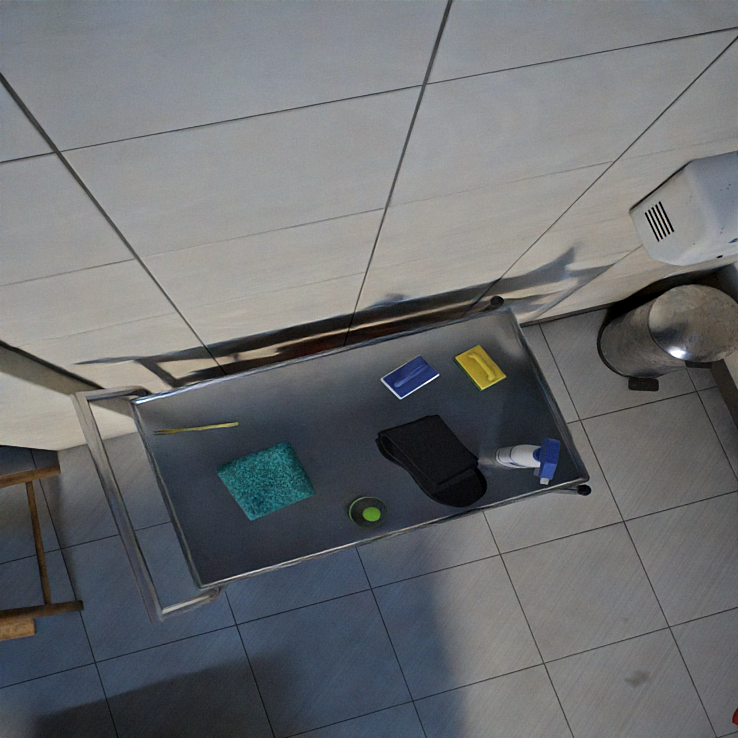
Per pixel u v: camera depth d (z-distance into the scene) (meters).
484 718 2.218
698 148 1.022
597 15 0.607
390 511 1.485
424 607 2.267
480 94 0.698
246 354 1.733
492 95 0.706
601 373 2.459
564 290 1.936
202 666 2.185
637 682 2.273
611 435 2.420
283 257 1.053
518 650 2.264
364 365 1.540
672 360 2.133
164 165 0.684
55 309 1.035
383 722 2.194
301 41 0.542
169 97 0.573
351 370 1.535
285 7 0.498
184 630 2.201
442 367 1.552
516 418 1.543
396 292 1.464
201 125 0.631
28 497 2.043
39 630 2.170
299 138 0.696
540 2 0.567
